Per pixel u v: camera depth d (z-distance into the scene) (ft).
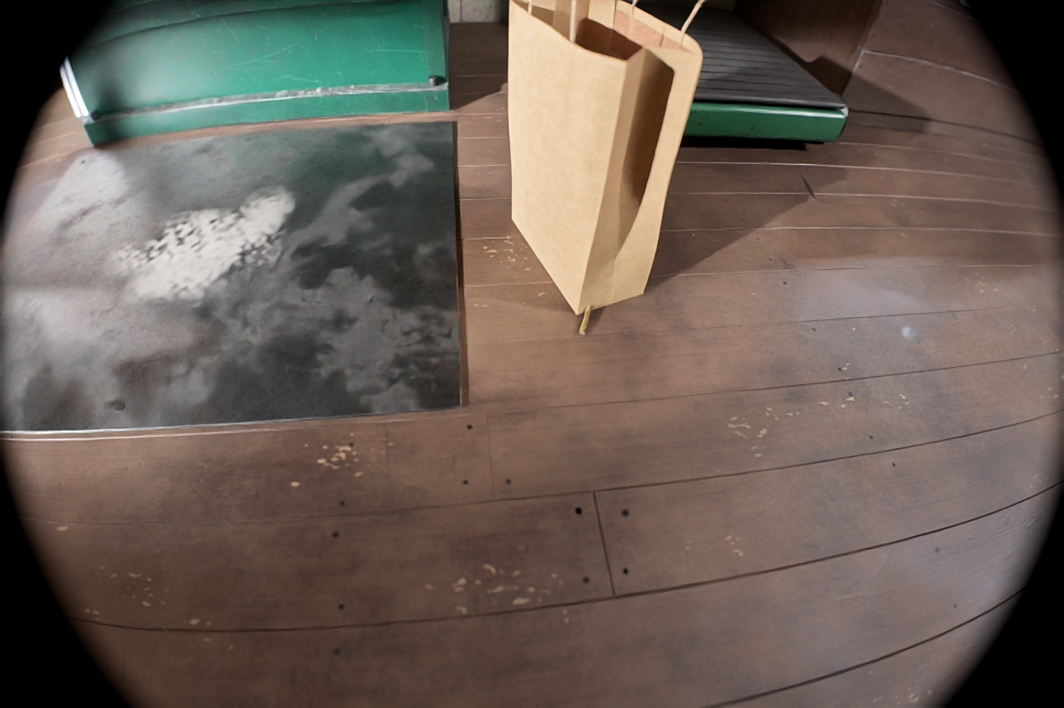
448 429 1.678
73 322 1.864
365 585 1.342
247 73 2.821
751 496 1.573
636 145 1.636
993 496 1.580
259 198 2.450
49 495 1.396
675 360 1.923
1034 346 2.096
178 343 1.828
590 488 1.568
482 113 3.162
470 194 2.564
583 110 1.432
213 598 1.277
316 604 1.297
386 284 2.089
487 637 1.277
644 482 1.590
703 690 1.208
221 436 1.606
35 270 2.059
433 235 2.313
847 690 1.199
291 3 2.495
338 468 1.564
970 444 1.725
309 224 2.326
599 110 1.402
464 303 2.061
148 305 1.947
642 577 1.398
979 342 2.086
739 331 2.040
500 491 1.546
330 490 1.515
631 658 1.258
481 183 2.635
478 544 1.437
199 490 1.477
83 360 1.745
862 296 2.231
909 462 1.670
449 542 1.436
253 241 2.229
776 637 1.296
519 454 1.631
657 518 1.514
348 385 1.753
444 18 3.956
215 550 1.364
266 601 1.289
